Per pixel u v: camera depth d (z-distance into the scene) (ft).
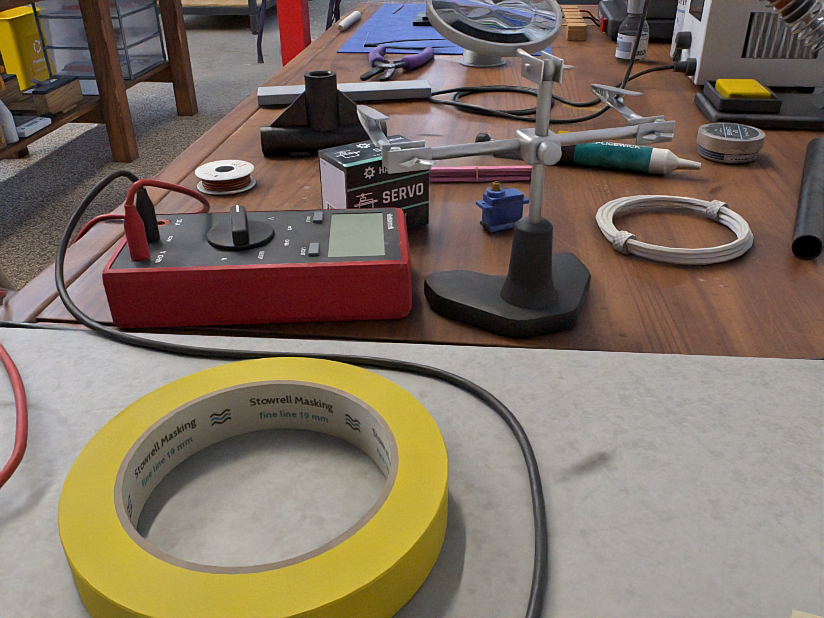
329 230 1.284
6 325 1.184
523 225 1.150
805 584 0.654
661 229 1.539
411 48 3.097
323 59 2.977
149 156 9.220
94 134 10.027
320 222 1.309
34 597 0.649
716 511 0.729
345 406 0.798
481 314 1.191
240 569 0.596
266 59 13.990
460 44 1.125
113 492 0.672
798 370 0.933
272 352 0.958
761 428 0.837
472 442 0.821
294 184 1.781
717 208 1.551
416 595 0.647
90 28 8.244
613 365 0.946
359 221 1.320
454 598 0.644
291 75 2.748
